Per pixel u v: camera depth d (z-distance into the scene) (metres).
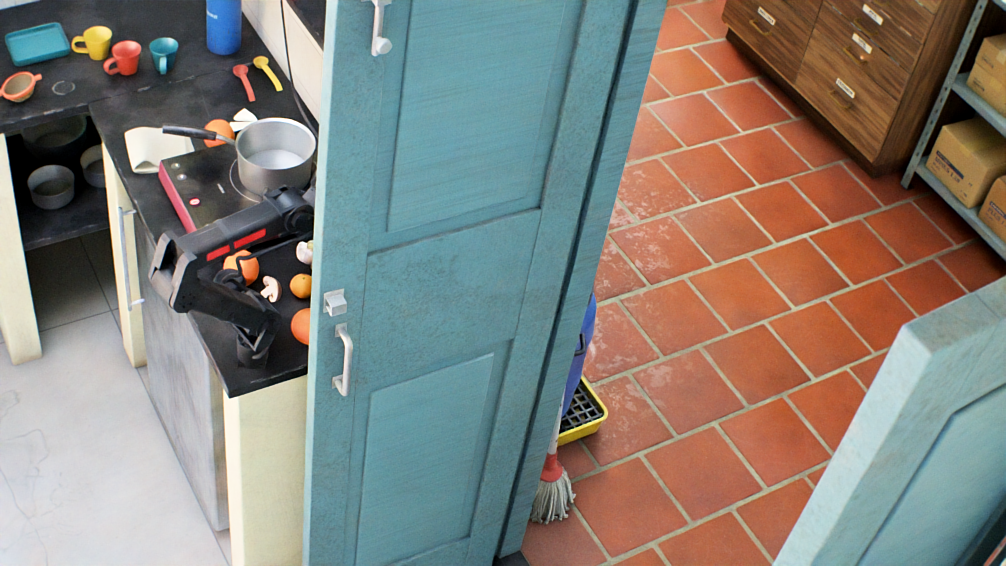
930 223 4.407
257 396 2.458
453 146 2.016
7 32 3.079
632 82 2.158
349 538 2.734
